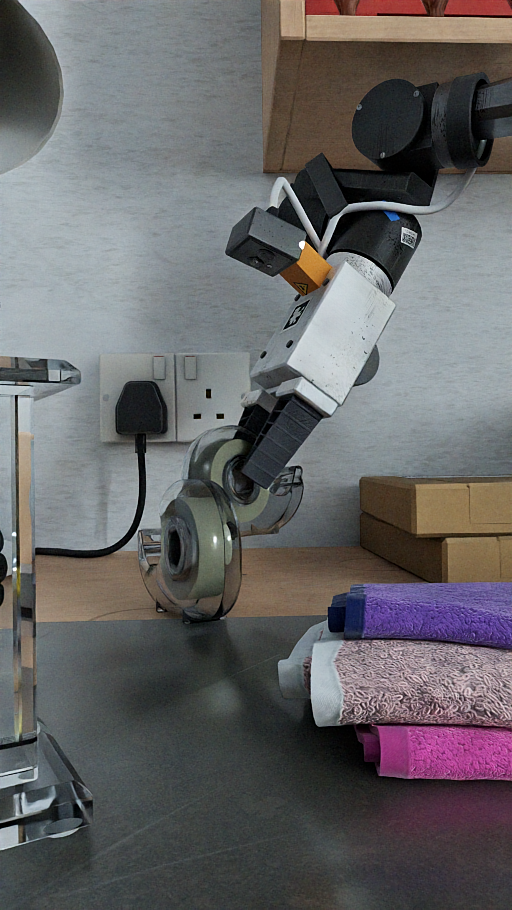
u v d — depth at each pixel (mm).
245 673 272
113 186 685
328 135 612
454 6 635
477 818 160
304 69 508
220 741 206
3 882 138
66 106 684
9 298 679
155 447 684
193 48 690
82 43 685
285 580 489
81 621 365
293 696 211
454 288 700
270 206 485
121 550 681
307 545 690
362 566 548
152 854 147
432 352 698
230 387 654
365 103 491
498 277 702
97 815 164
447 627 197
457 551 435
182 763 192
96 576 518
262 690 251
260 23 694
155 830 157
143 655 299
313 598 424
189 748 201
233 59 692
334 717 188
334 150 642
